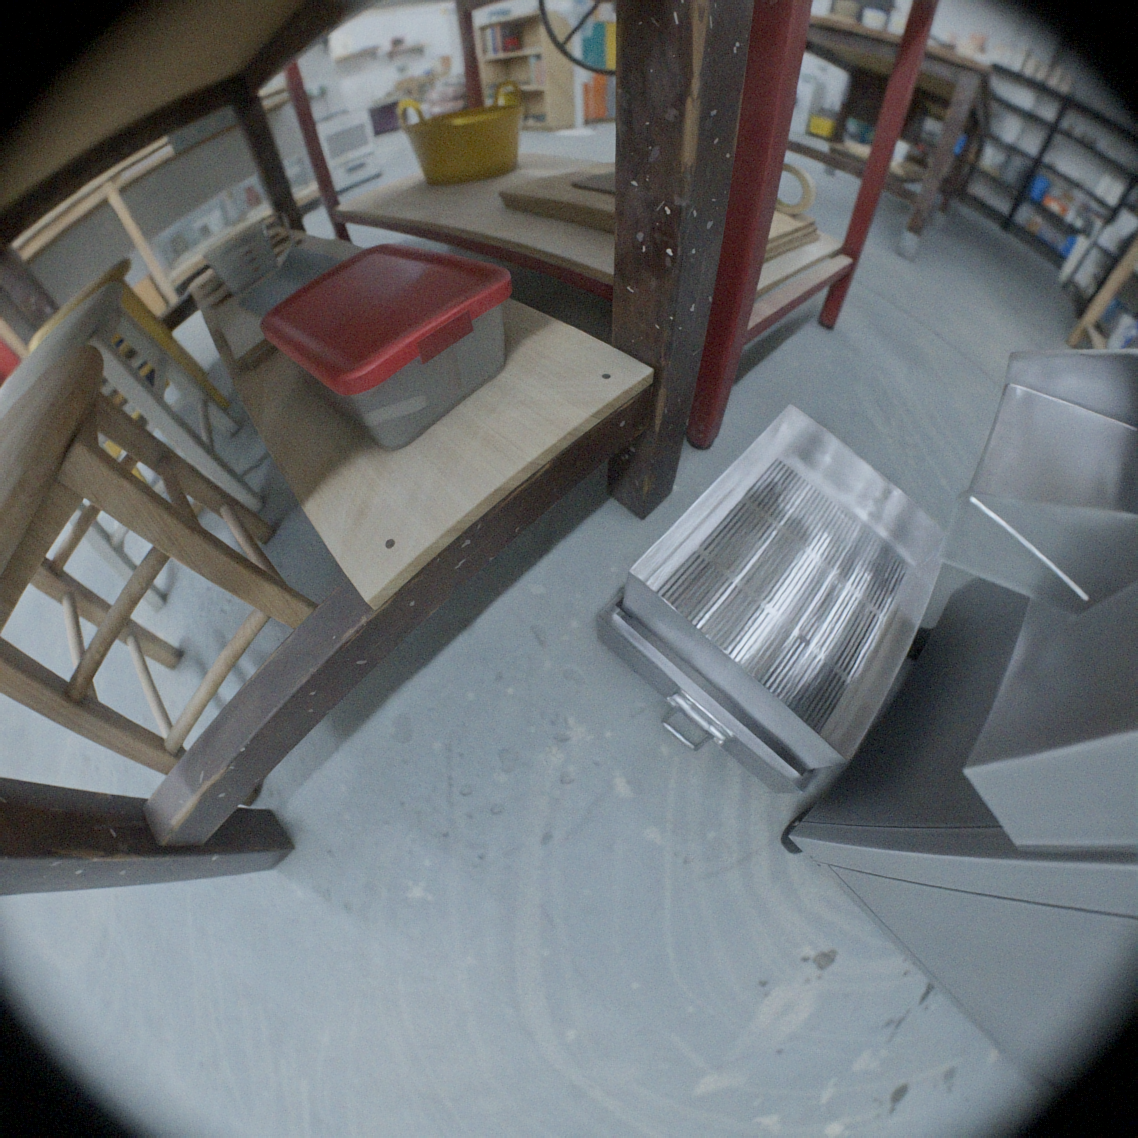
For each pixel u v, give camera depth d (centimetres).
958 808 16.9
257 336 44.1
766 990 33.2
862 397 74.1
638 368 39.0
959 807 16.9
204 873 27.7
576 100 198.4
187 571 61.1
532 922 39.8
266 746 28.8
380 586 30.2
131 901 33.2
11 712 44.8
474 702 51.9
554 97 188.1
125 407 37.2
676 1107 25.2
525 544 60.8
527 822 45.5
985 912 12.6
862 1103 20.7
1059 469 14.9
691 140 18.8
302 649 30.0
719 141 20.0
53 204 27.3
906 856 18.3
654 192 24.2
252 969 32.5
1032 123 135.1
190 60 20.4
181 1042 22.7
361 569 30.8
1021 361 19.9
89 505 29.2
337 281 34.6
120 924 30.5
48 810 12.8
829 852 29.1
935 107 134.2
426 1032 31.4
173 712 49.6
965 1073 18.5
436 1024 32.2
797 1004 31.4
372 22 212.1
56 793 14.4
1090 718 6.8
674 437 50.7
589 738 49.8
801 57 16.7
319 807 45.3
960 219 203.0
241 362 43.1
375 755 48.8
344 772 47.6
